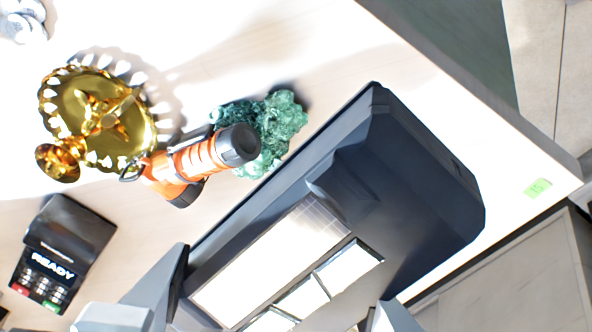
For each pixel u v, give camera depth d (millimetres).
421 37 459
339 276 169
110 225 631
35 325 810
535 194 489
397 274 168
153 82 511
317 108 488
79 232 605
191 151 486
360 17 432
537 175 478
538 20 1285
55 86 535
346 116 174
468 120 462
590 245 1380
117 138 556
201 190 542
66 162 505
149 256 659
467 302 1570
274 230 168
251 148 462
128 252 664
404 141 155
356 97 179
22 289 692
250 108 495
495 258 1580
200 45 477
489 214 514
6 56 532
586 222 1454
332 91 475
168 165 504
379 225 162
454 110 460
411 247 164
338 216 163
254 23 454
